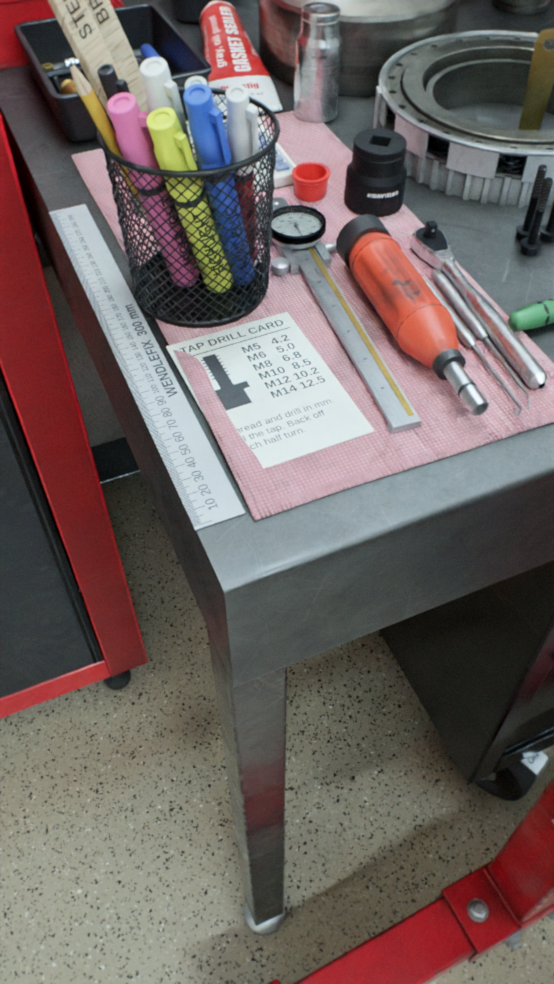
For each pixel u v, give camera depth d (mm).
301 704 1257
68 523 898
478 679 877
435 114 571
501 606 774
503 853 884
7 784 1177
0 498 829
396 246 479
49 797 1165
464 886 938
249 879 850
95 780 1181
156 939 1048
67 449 816
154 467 460
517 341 453
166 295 495
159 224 424
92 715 1246
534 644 737
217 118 371
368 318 487
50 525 888
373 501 396
